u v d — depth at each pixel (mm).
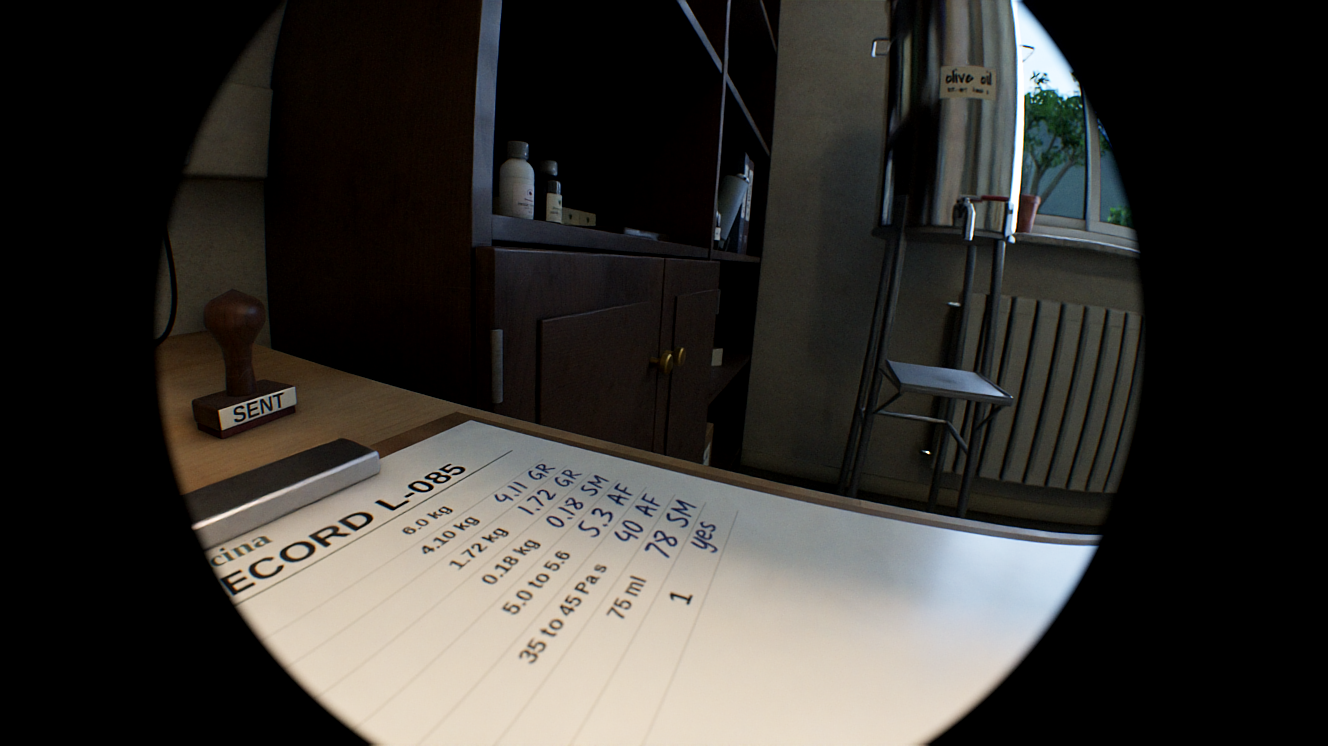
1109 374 1152
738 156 1341
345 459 146
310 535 117
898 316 1499
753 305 1657
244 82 384
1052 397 1238
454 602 101
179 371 253
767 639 96
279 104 398
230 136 361
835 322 1587
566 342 404
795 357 1660
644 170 969
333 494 140
